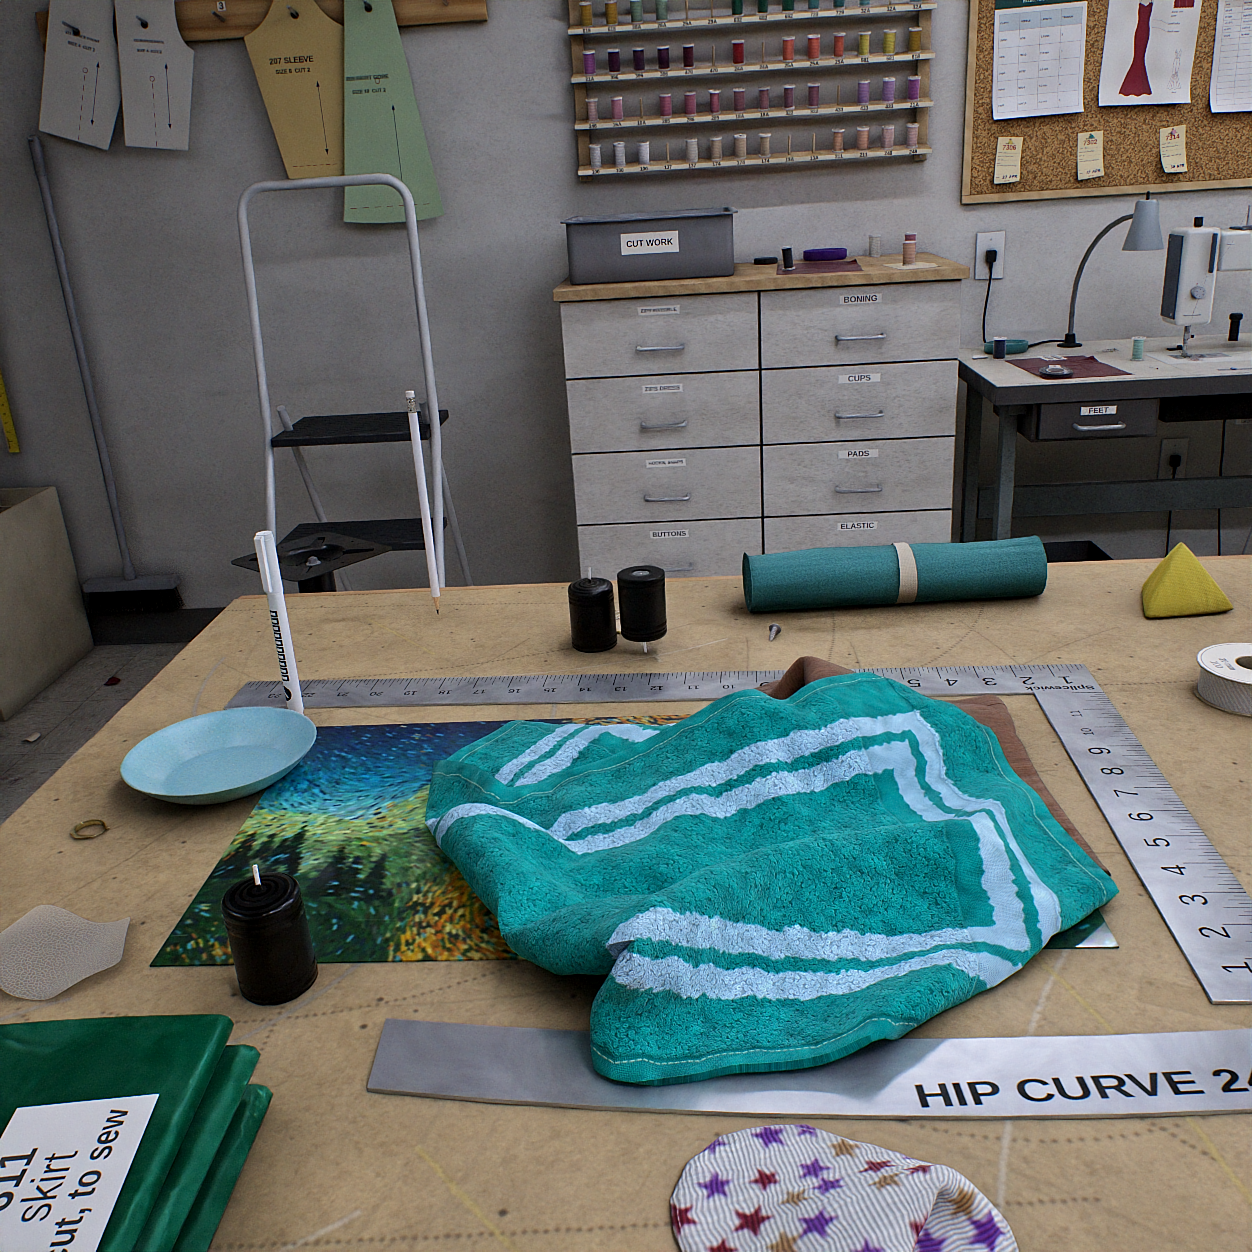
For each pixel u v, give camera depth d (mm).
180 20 2864
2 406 3234
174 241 3079
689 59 2803
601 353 2661
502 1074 477
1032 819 617
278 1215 421
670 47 2855
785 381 2665
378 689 848
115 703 3100
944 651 856
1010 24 2790
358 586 3416
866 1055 475
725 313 2616
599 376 2681
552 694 822
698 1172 423
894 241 2996
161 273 3111
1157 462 3173
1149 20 2773
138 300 3140
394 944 564
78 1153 394
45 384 3237
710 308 2613
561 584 1048
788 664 851
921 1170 393
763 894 523
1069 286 3016
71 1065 438
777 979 510
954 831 560
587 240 2644
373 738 776
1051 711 751
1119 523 3240
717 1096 459
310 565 1666
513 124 2936
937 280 2582
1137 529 3244
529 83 2899
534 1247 402
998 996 506
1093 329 3053
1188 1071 456
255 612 1025
